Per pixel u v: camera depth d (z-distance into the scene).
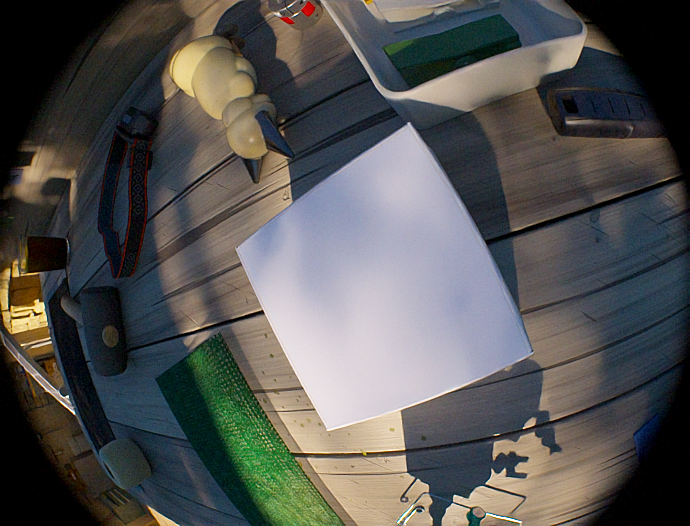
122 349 0.329
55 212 0.496
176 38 0.267
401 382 0.132
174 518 0.417
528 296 0.163
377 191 0.128
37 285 0.950
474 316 0.117
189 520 0.383
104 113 0.333
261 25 0.216
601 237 0.140
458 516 0.189
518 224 0.161
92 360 0.298
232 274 0.247
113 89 0.297
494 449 0.176
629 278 0.133
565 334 0.154
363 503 0.223
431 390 0.127
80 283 0.419
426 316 0.125
